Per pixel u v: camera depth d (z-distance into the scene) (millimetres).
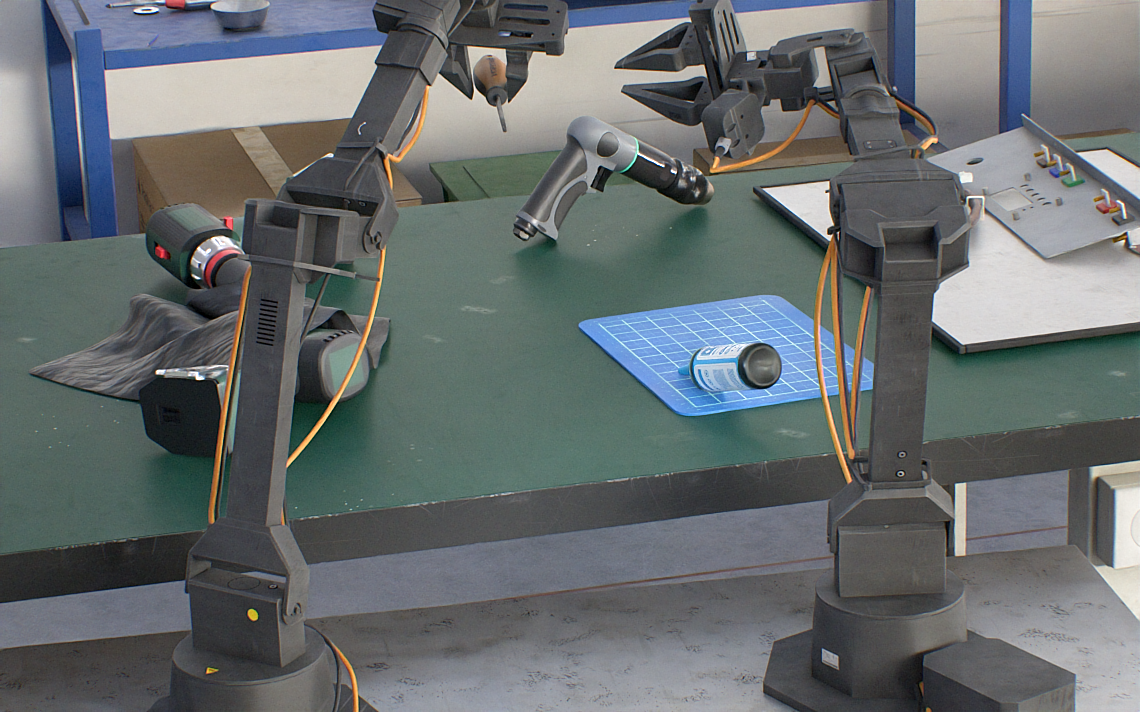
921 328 2559
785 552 4781
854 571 2707
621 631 2863
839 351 2649
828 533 2717
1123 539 3189
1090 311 3255
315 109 5657
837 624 2697
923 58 5904
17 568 2780
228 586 2629
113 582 2805
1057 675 2622
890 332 2560
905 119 5834
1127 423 2999
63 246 3613
